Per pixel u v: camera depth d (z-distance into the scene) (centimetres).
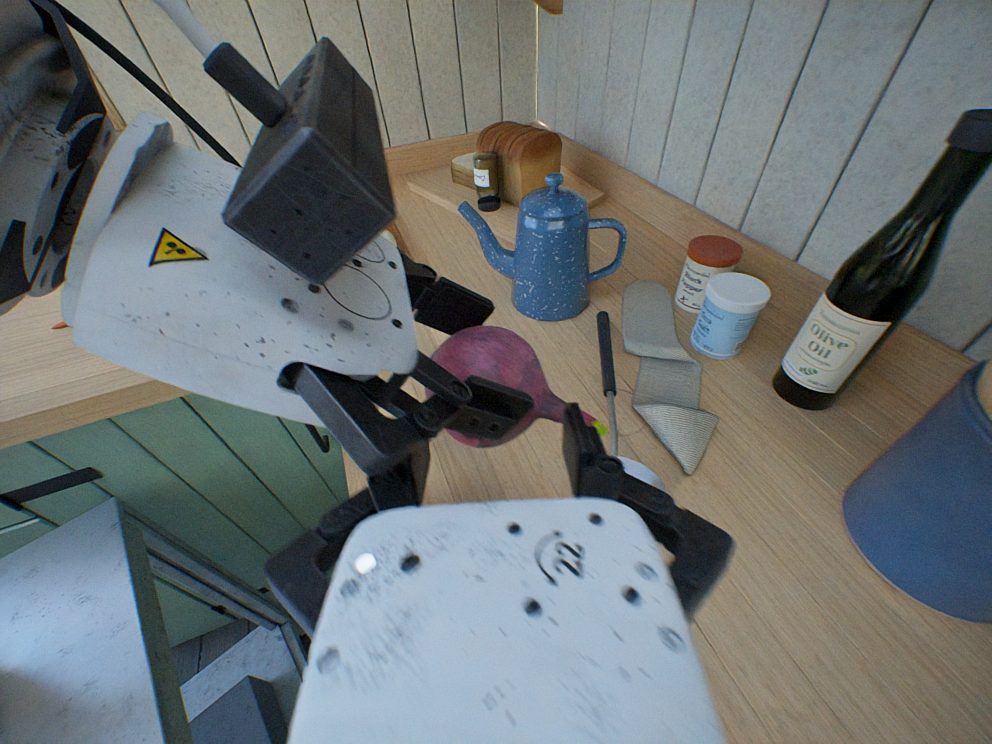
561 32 83.6
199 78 75.8
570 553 11.9
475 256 69.8
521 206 49.6
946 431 26.0
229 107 80.0
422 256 70.8
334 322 13.8
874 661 28.5
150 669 45.5
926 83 36.8
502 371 21.2
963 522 25.4
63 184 11.6
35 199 10.6
